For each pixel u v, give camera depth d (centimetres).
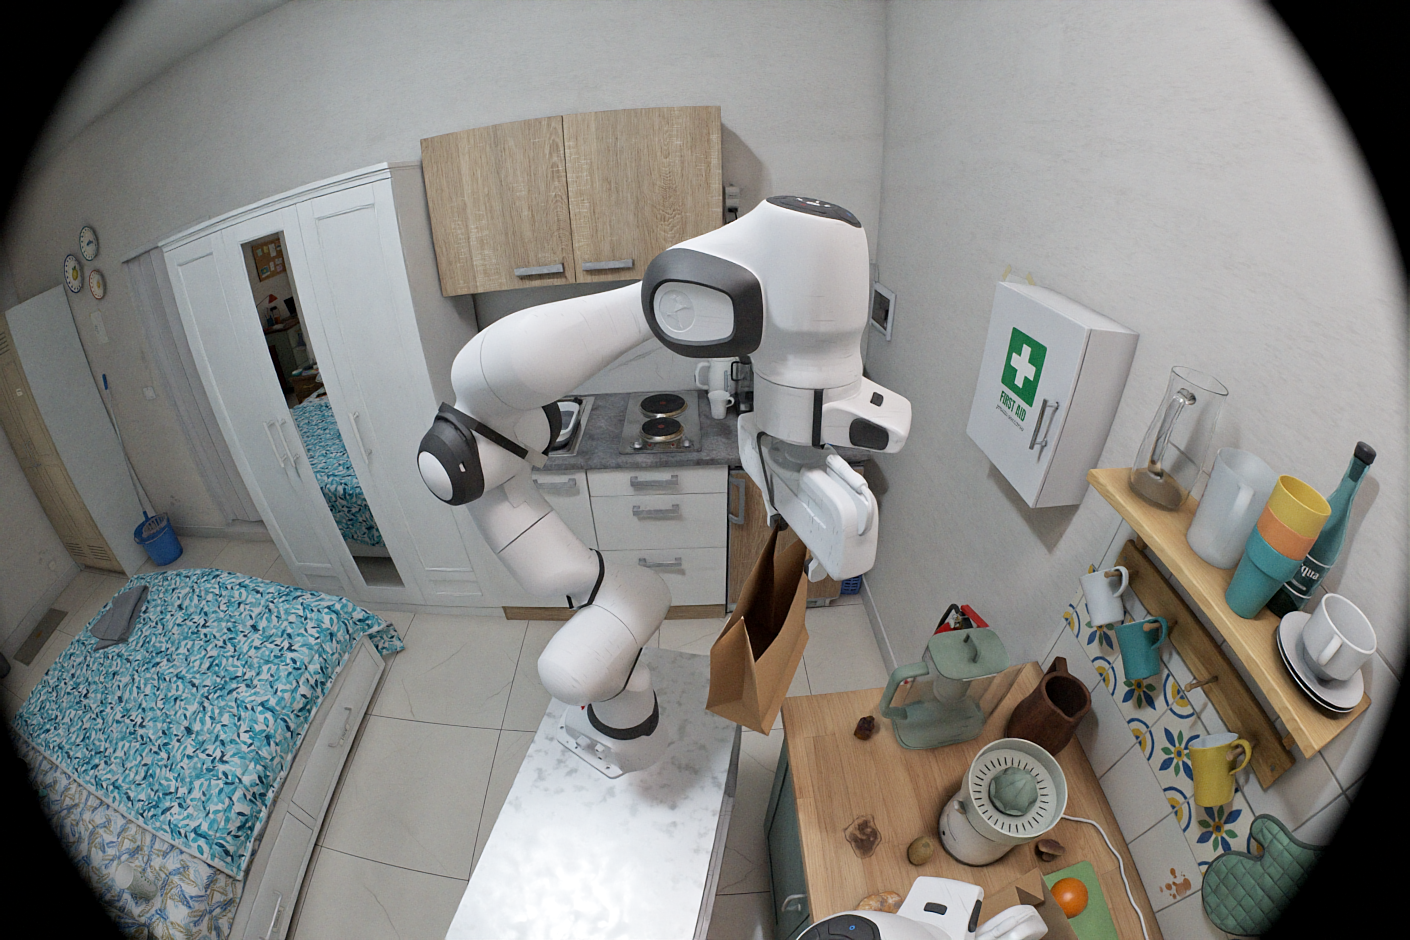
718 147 145.7
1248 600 36.6
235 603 152.8
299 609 159.1
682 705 99.6
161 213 156.9
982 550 127.6
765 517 192.7
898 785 79.4
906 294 169.6
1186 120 46.4
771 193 181.9
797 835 88.9
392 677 192.4
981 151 108.3
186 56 118.2
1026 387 86.9
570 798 81.9
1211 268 50.0
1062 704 78.9
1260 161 35.8
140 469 236.2
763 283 35.0
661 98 161.7
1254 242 40.9
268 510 190.7
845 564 39.0
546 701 187.9
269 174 159.7
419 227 148.0
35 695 90.2
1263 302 41.6
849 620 220.0
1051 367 78.7
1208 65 37.9
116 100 114.4
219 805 88.5
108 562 214.6
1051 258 90.1
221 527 262.4
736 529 195.4
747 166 176.3
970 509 134.4
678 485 183.8
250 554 255.2
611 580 73.2
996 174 104.2
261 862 95.0
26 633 159.9
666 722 96.2
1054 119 78.0
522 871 69.3
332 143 157.8
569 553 70.6
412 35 139.1
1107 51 57.0
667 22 145.8
